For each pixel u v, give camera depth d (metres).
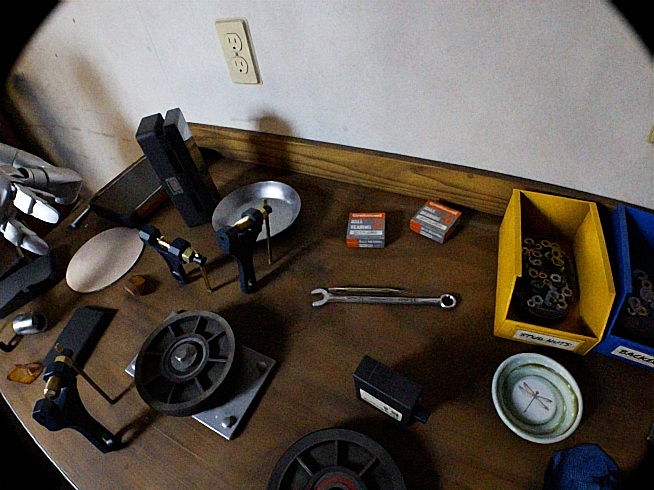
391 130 0.515
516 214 0.405
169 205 0.626
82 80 0.772
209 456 0.330
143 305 0.472
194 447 0.337
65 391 0.298
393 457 0.296
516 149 0.446
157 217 0.606
